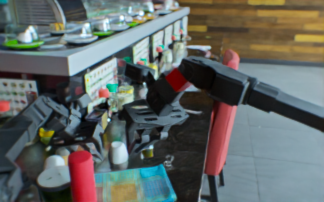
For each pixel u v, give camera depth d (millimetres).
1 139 431
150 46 2122
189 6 5198
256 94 402
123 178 858
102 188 813
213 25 5233
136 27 1755
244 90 394
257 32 5115
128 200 767
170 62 2302
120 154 945
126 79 1654
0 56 1033
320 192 1931
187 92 1628
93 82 1208
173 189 833
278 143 2548
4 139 431
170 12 3036
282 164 2240
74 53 1024
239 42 5249
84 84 1152
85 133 638
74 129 655
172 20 2781
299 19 4898
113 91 1275
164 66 2179
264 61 5266
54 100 1080
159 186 823
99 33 1333
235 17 5102
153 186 825
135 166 940
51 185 645
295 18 4906
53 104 606
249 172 2134
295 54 5122
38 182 654
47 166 755
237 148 2458
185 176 892
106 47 1285
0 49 1097
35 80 1064
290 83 4218
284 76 4564
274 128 2827
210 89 443
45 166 757
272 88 420
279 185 1996
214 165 1476
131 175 870
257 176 2090
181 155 1006
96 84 1239
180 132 1168
